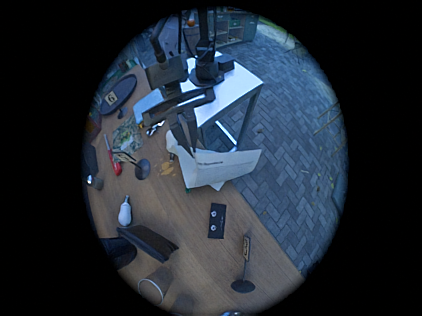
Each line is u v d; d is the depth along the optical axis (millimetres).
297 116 1585
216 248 291
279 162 1333
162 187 343
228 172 295
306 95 1794
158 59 82
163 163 367
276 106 1627
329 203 1144
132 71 575
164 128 410
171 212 320
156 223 309
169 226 308
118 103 465
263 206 1175
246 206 327
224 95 514
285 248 1019
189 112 204
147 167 356
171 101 193
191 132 213
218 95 513
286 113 1588
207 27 329
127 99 472
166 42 150
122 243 230
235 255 284
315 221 1086
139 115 405
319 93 1885
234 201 332
